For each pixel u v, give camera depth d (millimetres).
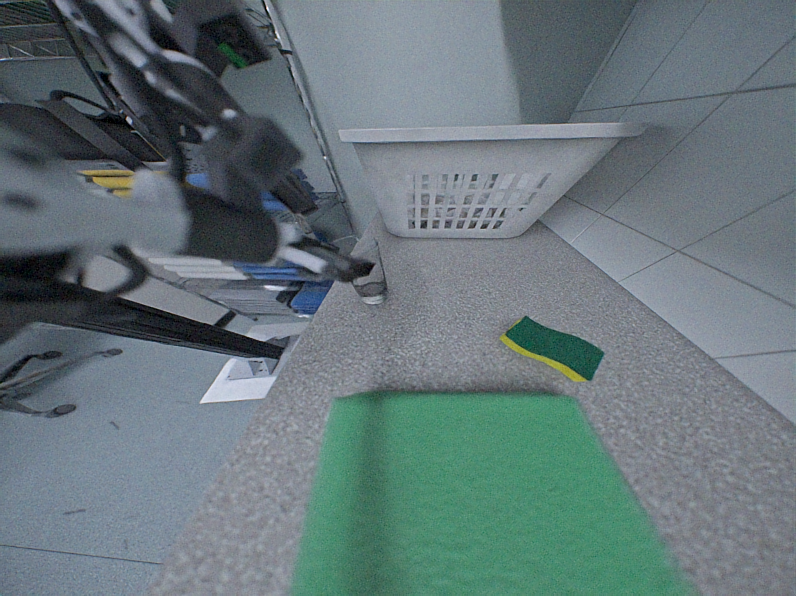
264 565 128
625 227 344
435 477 134
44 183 55
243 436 183
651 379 217
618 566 96
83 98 223
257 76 451
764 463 162
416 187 366
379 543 105
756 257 208
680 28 281
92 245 82
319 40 399
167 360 1079
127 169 270
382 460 134
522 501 124
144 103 72
